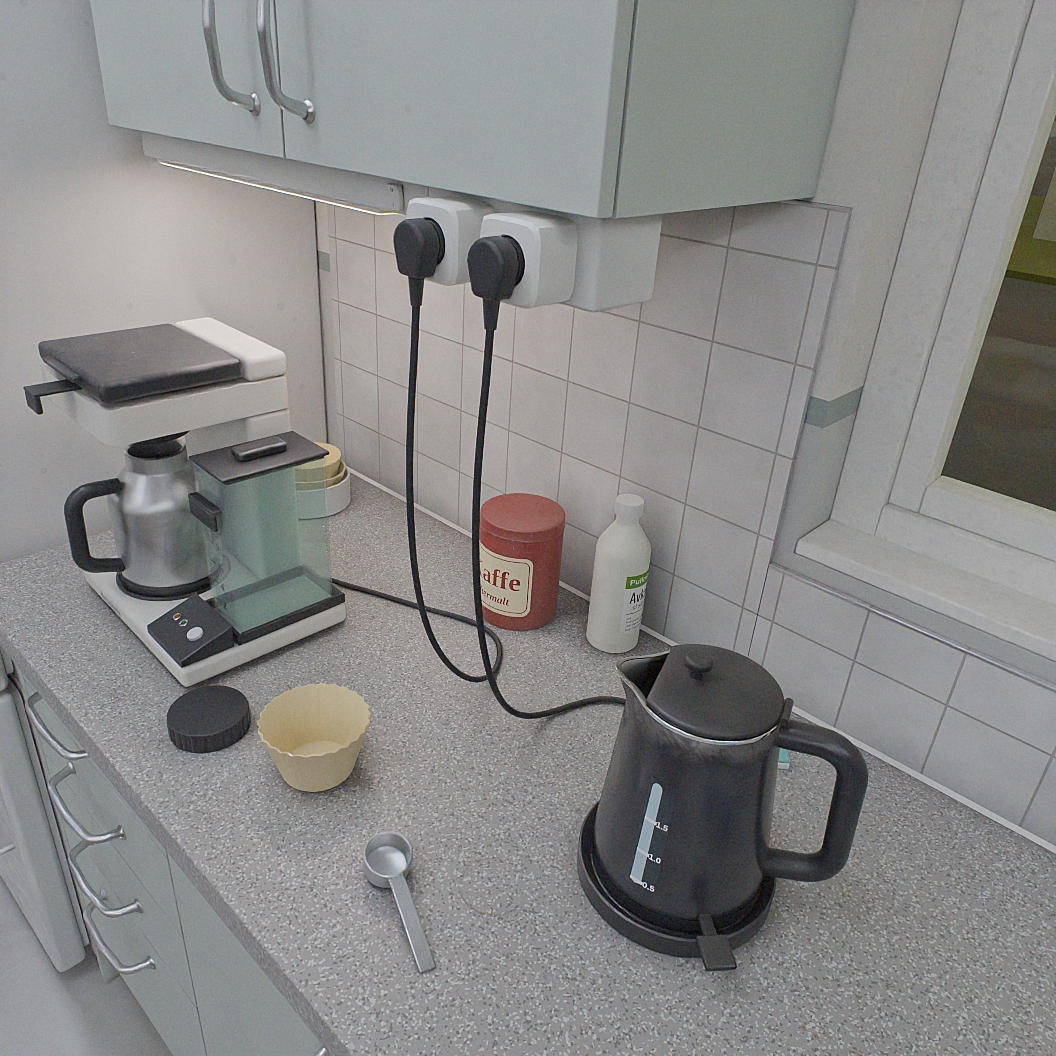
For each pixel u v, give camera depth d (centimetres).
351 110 74.6
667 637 111.5
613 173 59.6
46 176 108.1
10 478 118.2
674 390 98.8
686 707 66.0
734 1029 66.3
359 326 137.5
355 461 150.5
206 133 92.0
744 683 68.8
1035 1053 66.1
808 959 72.1
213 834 79.9
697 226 90.4
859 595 91.6
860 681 93.5
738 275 88.8
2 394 113.6
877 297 86.5
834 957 72.4
